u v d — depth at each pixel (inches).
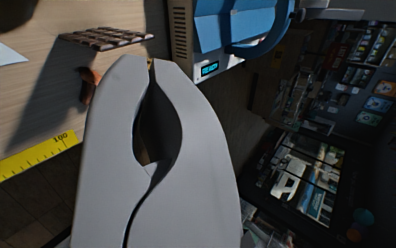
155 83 3.91
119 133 2.81
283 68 92.50
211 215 2.75
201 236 2.56
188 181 2.87
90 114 2.82
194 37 13.11
